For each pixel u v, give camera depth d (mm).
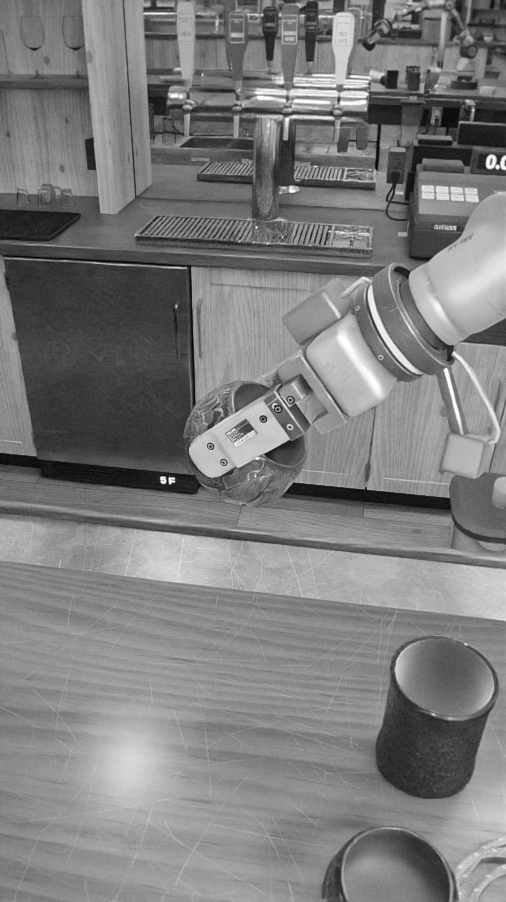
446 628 707
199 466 474
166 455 2577
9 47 2477
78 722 613
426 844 469
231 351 2346
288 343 2300
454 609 768
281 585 796
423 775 543
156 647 684
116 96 2388
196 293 2250
